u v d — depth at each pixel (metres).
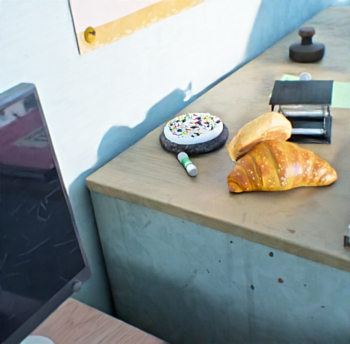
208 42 1.070
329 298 0.672
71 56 0.790
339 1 1.573
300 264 0.673
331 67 1.099
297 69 1.109
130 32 0.868
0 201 0.529
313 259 0.652
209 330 0.842
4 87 0.709
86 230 0.897
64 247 0.609
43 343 0.713
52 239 0.592
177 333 0.895
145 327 0.942
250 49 1.212
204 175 0.807
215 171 0.813
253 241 0.695
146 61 0.930
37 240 0.575
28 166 0.551
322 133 0.859
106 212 0.852
